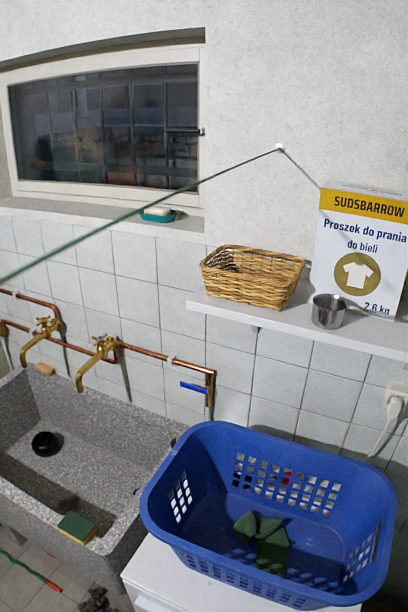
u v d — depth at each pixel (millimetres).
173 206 1146
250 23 705
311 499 978
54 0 847
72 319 1379
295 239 894
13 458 1548
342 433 1081
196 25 751
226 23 724
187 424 1362
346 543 917
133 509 1057
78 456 1586
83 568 1102
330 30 649
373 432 1031
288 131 786
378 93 669
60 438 1670
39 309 1445
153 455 1471
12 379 1557
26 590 1461
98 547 942
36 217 1237
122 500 1405
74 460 1565
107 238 1134
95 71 1022
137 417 1401
